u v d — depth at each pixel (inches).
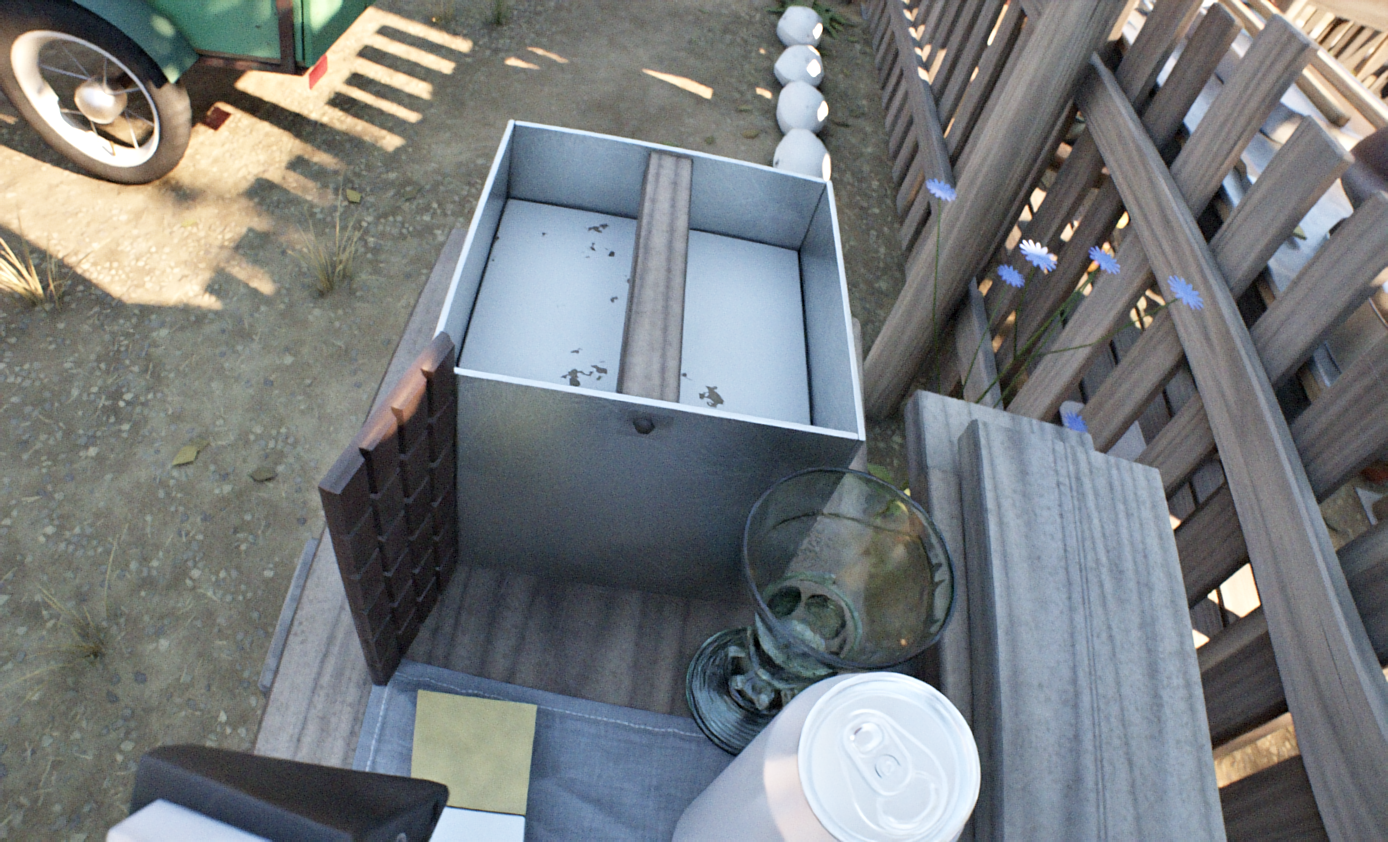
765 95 85.54
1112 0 34.80
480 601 15.21
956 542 17.36
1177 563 17.25
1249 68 27.83
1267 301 27.15
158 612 39.95
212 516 44.26
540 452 12.66
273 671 14.18
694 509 13.78
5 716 34.64
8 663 36.03
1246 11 43.11
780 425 12.06
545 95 76.67
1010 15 54.24
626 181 16.11
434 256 60.63
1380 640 18.76
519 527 14.37
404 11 82.48
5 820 32.32
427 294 19.33
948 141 64.13
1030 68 39.03
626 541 14.63
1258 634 24.76
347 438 49.81
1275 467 22.98
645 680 15.06
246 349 51.73
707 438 12.30
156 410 47.19
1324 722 18.85
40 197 55.25
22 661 36.25
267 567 43.49
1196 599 27.31
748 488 13.28
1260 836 20.93
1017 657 14.87
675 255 13.87
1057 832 12.86
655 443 12.42
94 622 38.46
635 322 12.75
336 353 53.37
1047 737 13.97
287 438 48.68
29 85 51.02
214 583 41.96
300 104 68.78
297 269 56.90
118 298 51.42
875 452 59.05
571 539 14.63
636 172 15.94
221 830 2.81
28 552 39.54
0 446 42.70
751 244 17.12
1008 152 42.55
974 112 59.93
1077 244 41.13
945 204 59.39
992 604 15.52
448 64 77.05
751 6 99.89
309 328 54.04
